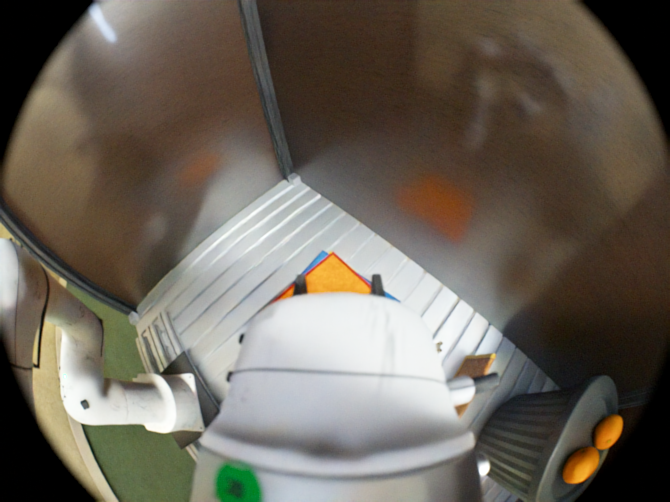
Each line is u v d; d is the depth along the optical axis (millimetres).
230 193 533
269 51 299
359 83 251
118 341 522
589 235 123
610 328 110
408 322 63
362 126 315
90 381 93
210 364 368
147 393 196
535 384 277
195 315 429
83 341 107
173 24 137
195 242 528
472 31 98
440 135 228
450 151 233
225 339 401
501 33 78
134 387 178
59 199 139
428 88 190
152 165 313
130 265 376
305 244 518
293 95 369
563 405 115
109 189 249
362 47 197
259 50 298
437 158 257
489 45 98
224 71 299
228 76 315
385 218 449
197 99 303
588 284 143
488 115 160
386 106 254
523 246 223
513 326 319
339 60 237
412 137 263
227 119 390
